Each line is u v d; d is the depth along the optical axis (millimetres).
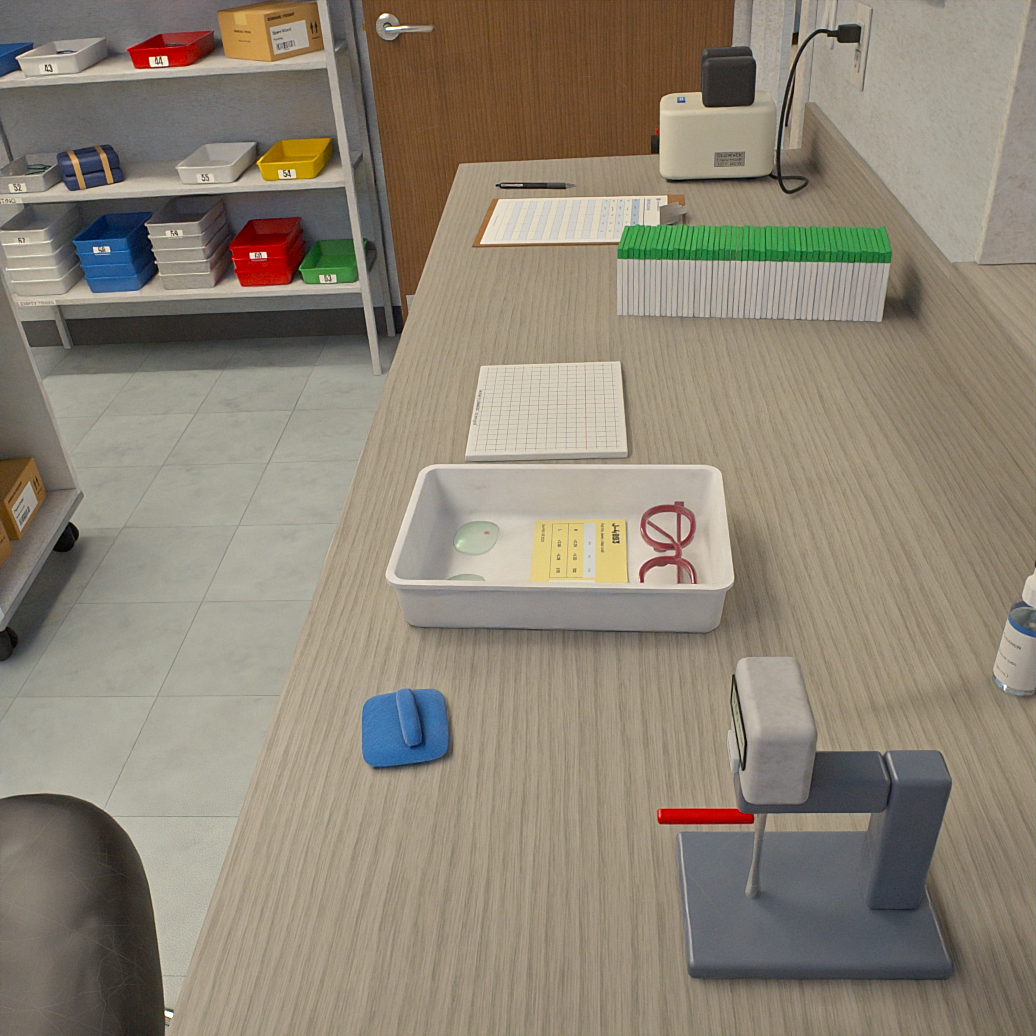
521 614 779
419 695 726
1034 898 574
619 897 592
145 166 3157
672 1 2696
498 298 1350
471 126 2885
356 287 3074
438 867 617
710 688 729
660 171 1725
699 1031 524
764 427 1029
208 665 2145
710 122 1651
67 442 2997
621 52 2769
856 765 510
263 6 2794
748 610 797
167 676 2124
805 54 1826
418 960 566
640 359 1174
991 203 1027
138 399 3203
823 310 1226
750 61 1603
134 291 3155
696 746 684
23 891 926
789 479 947
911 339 1176
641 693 729
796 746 465
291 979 561
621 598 758
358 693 746
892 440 994
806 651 754
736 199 1633
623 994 543
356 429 2956
